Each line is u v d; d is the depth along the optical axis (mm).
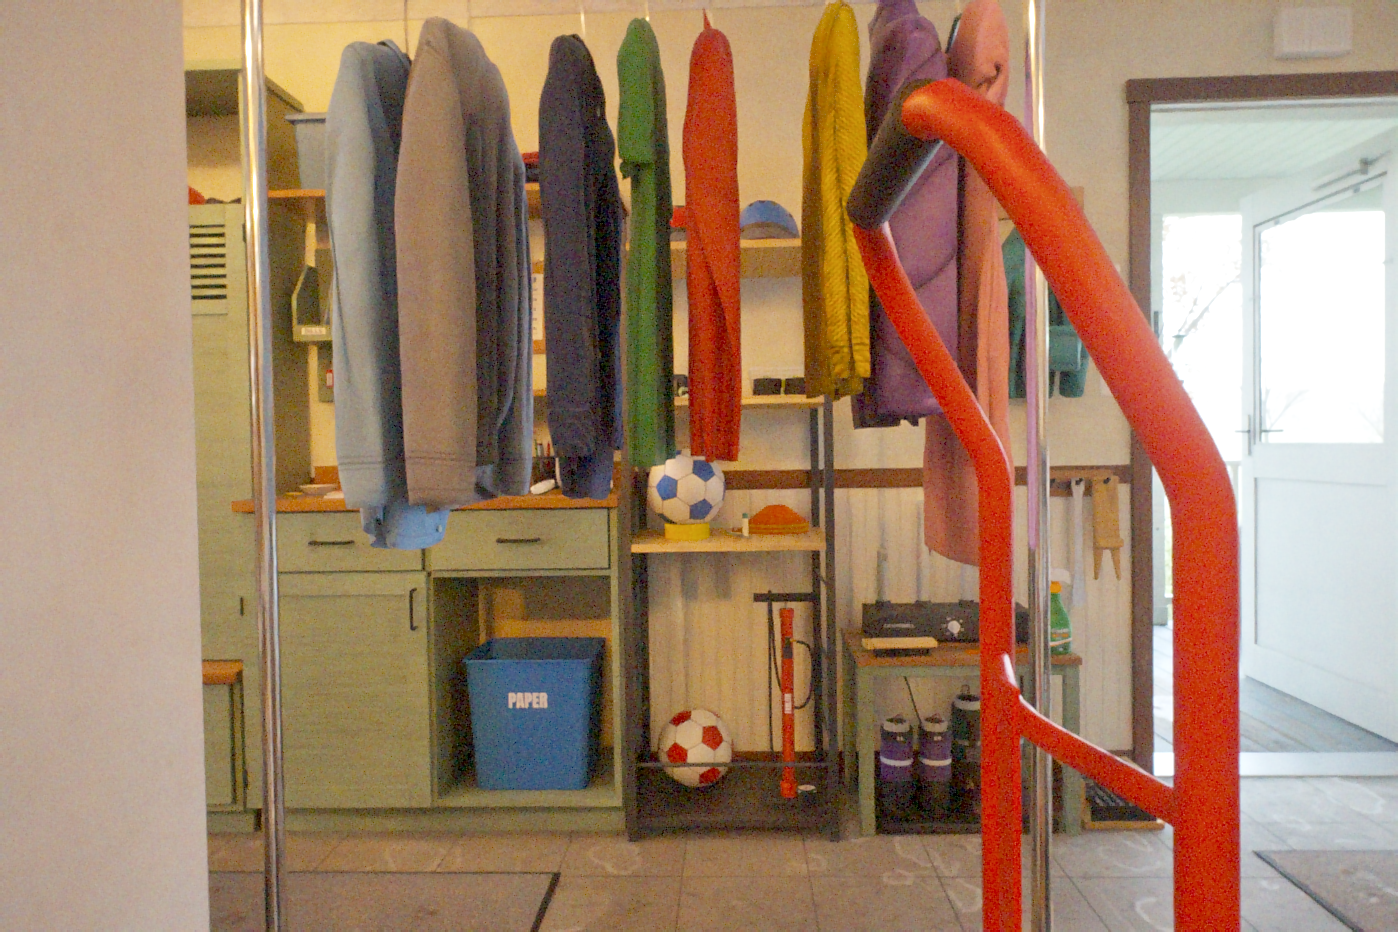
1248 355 3789
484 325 1035
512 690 2428
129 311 401
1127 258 2730
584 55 986
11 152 336
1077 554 2707
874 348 1000
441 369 903
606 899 2074
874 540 2778
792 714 2462
